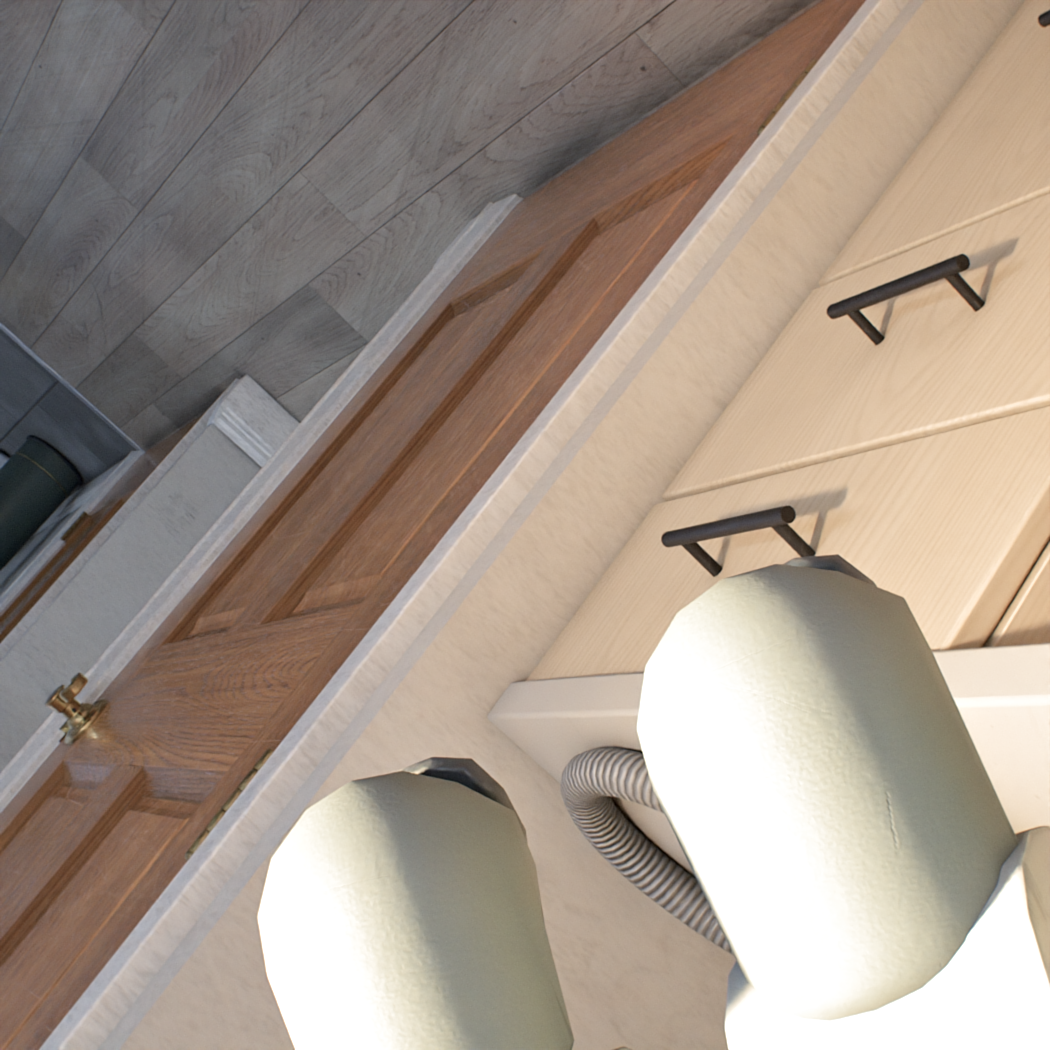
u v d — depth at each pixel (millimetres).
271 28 2423
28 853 1711
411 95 2339
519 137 2260
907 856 118
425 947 124
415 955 124
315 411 2281
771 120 1438
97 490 4471
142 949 1058
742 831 122
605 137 2144
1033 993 113
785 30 1747
